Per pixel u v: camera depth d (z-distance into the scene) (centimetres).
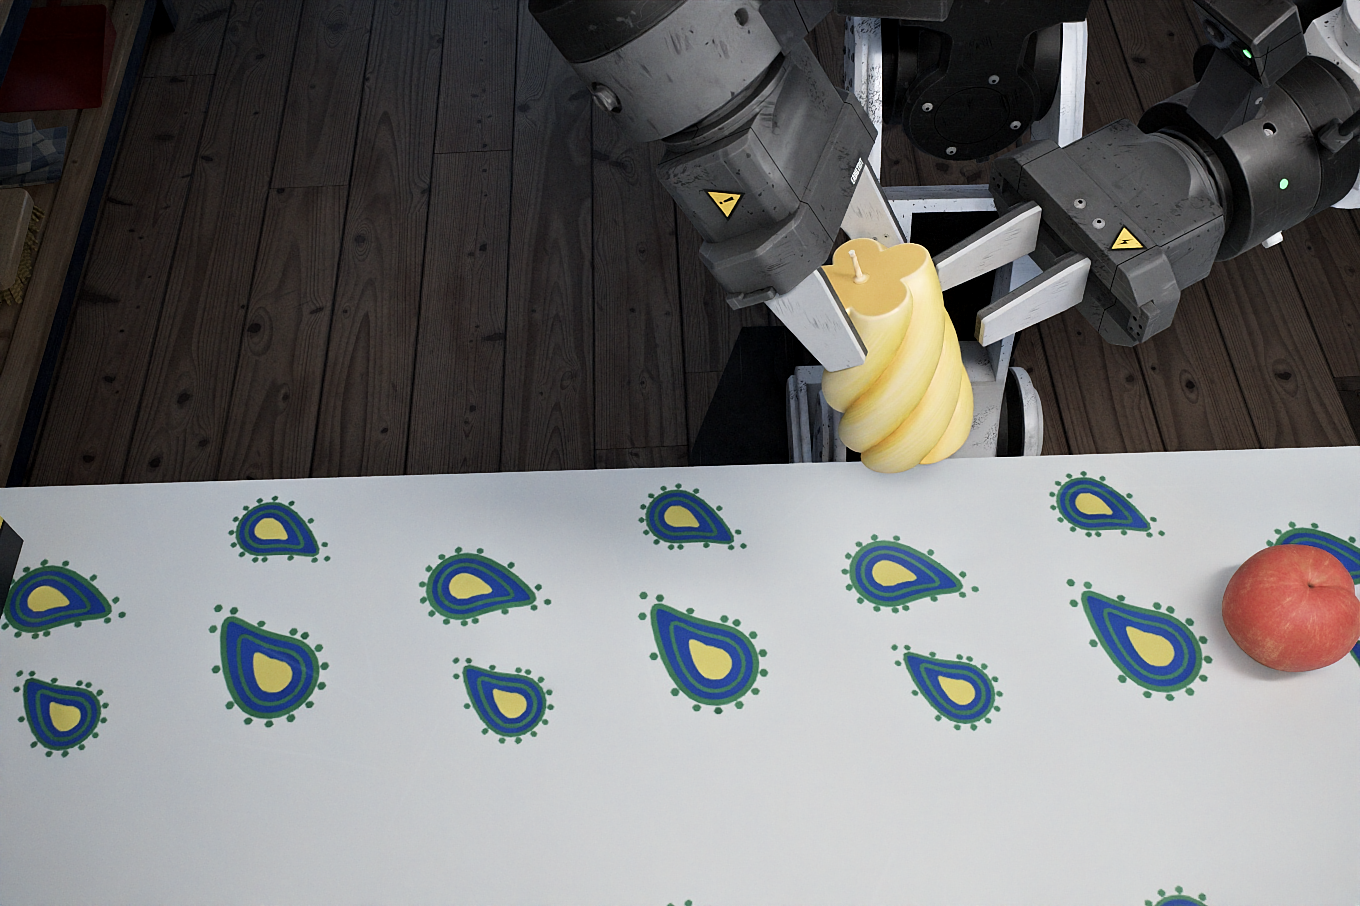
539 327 203.2
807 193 53.2
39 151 206.7
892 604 89.1
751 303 54.1
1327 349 197.3
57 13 221.0
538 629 88.7
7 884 79.9
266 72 237.9
